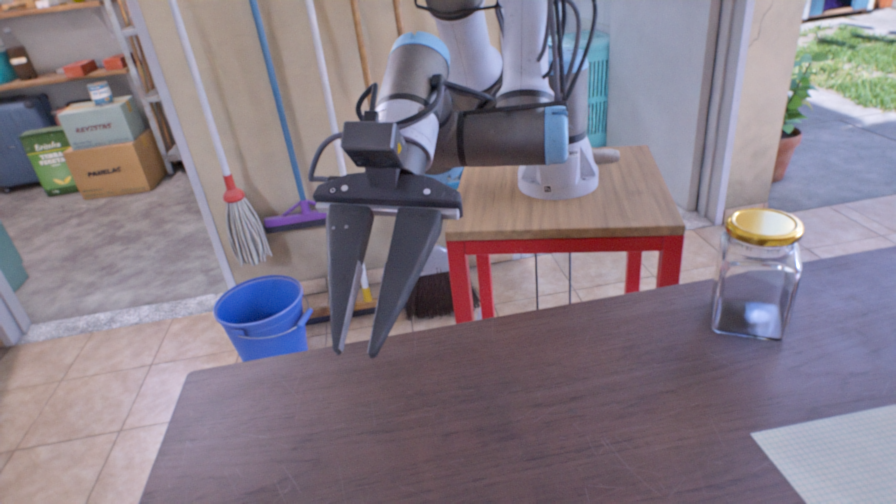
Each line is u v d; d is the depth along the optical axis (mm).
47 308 2320
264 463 494
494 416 512
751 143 2156
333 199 496
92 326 2162
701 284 652
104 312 2243
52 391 1847
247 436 524
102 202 3329
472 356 587
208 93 1787
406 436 503
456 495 445
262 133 1871
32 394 1844
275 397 565
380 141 427
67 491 1480
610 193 867
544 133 581
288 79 1802
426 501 443
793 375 515
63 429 1685
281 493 464
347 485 464
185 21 1682
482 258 1170
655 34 2411
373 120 452
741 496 417
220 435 529
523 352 583
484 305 1229
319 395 561
